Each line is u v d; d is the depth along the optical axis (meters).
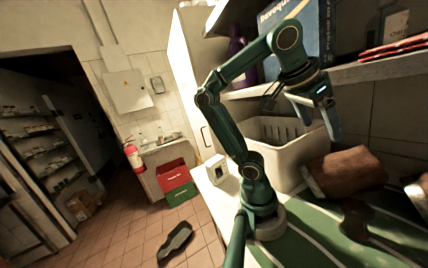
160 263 1.182
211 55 0.777
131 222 1.731
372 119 0.485
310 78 0.225
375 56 0.213
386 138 0.471
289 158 0.456
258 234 0.360
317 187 0.391
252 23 0.672
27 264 1.532
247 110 0.945
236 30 0.577
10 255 1.461
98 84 1.491
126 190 2.523
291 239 0.352
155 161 1.882
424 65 0.175
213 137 0.881
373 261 0.278
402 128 0.430
